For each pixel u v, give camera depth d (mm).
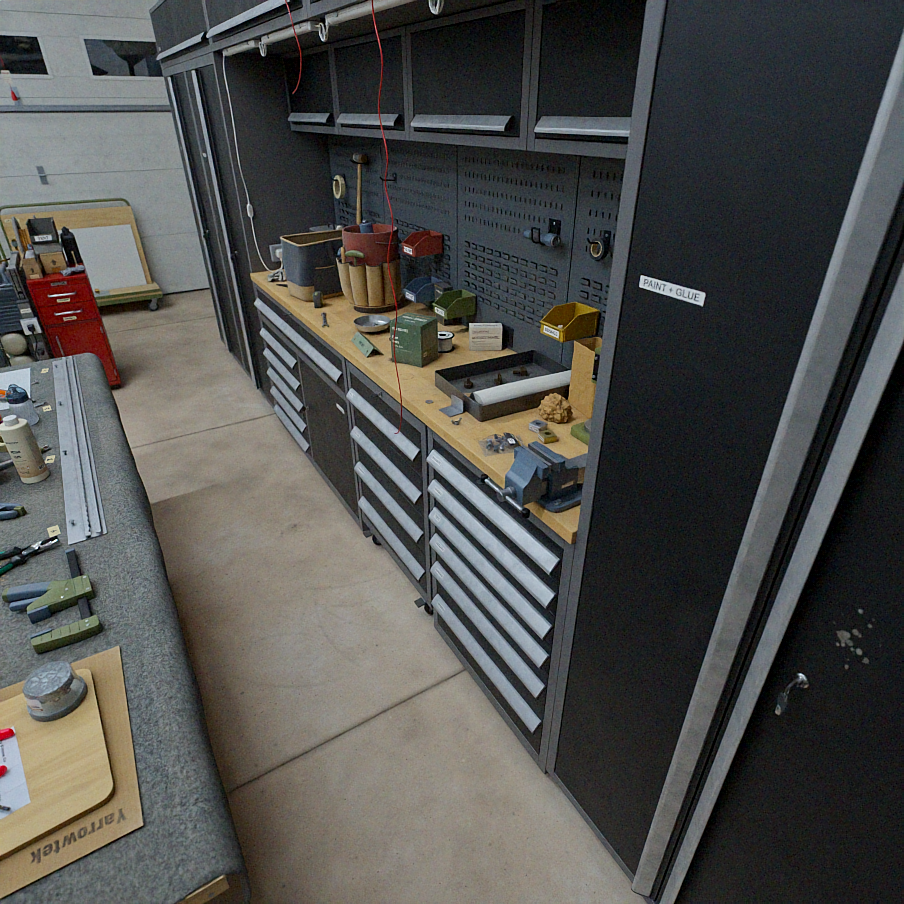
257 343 3618
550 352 1985
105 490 1654
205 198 3801
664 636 1099
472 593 1816
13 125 5057
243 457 3343
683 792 1162
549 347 1982
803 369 709
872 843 836
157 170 5739
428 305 2648
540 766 1725
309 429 3064
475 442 1581
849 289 652
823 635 814
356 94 2283
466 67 1658
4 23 4765
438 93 1809
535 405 1754
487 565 1645
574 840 1590
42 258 3714
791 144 679
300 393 3018
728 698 1002
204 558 2593
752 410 814
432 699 1971
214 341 5012
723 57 719
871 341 662
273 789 1712
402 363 2072
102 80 5234
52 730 997
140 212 5816
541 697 1603
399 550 2253
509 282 2078
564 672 1455
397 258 2538
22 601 1248
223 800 957
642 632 1152
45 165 5283
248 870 1530
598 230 1652
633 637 1181
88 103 5253
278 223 3182
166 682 1099
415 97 1926
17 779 924
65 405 2122
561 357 1944
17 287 3568
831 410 721
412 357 2034
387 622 2267
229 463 3287
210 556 2605
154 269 6098
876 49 587
